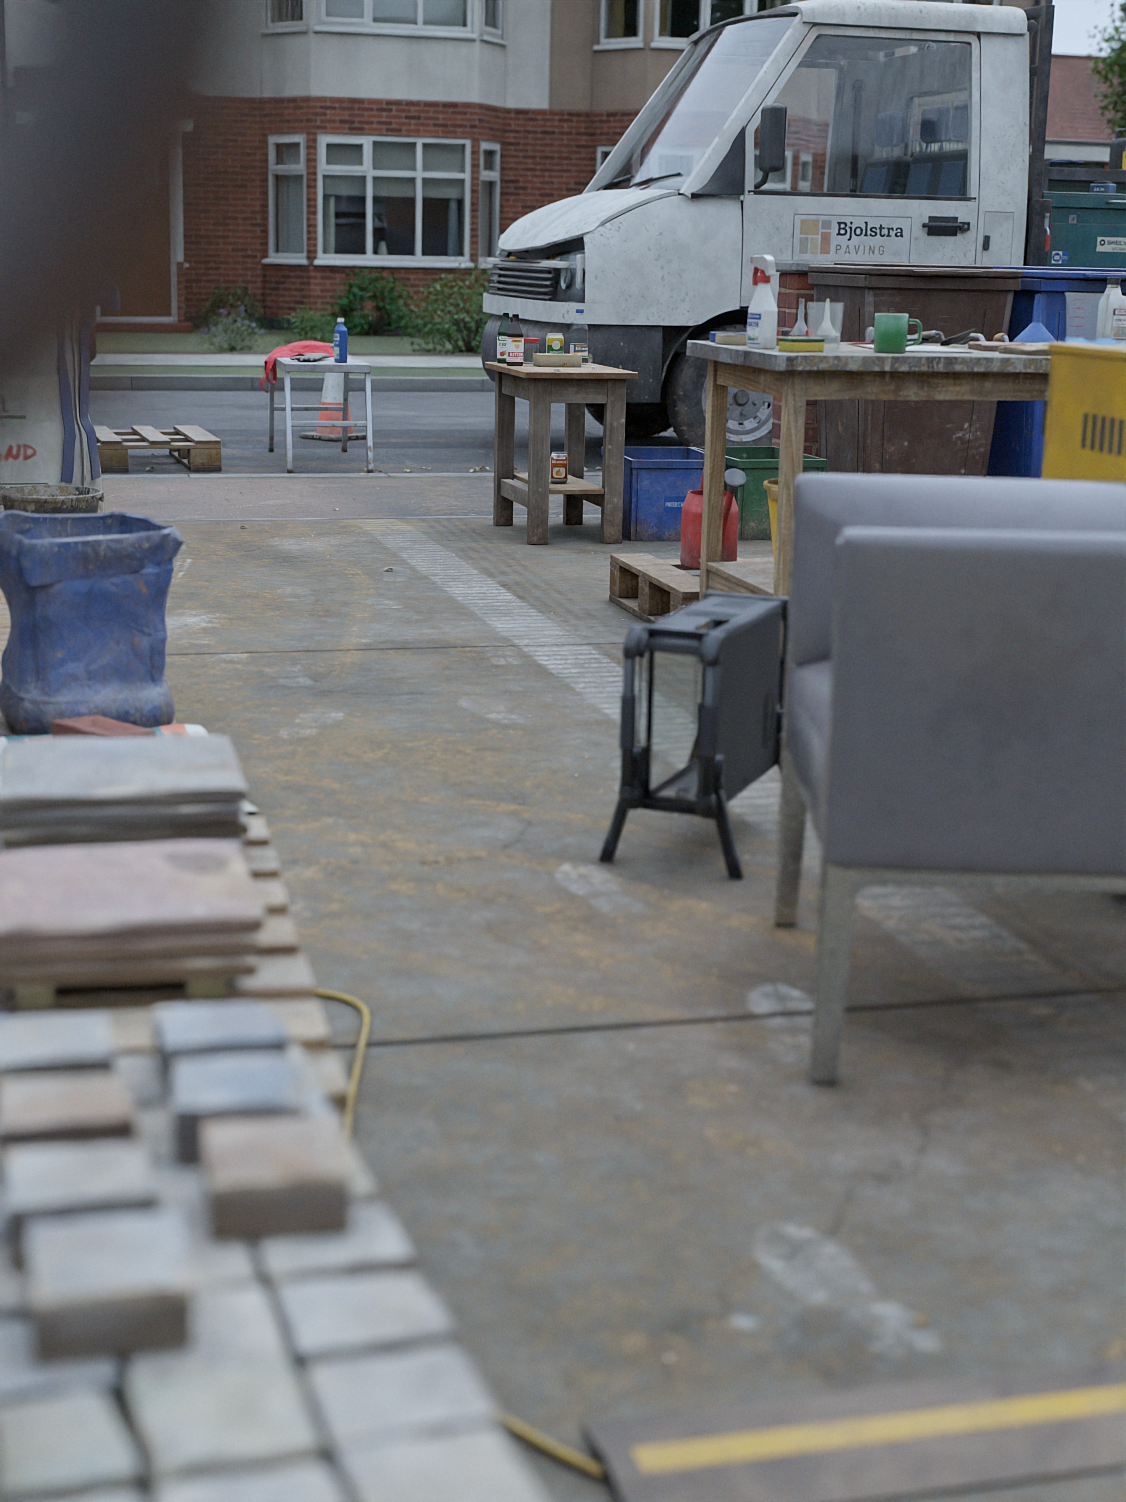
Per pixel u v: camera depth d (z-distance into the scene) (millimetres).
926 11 10164
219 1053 1645
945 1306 2159
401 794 4113
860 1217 2354
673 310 10088
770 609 3816
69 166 175
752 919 3393
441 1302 2143
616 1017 2947
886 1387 1994
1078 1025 2960
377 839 3799
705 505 5602
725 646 3574
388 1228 1445
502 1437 1903
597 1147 2521
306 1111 1634
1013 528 3112
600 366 7881
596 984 3077
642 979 3102
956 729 2596
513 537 7786
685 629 3555
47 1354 1255
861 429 7806
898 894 3545
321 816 3942
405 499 8874
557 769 4339
